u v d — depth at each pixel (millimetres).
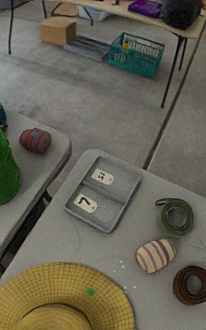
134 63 2293
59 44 2432
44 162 738
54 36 2366
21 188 685
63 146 776
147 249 563
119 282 561
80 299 523
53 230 625
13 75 2101
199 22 1492
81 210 659
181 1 1202
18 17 2859
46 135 733
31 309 494
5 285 516
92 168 730
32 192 681
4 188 595
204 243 627
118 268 581
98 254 598
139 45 2540
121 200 660
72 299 521
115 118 1869
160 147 1745
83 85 2063
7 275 546
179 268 586
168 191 713
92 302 521
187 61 2454
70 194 686
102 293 533
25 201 664
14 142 772
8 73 2116
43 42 2455
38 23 2740
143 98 2025
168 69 2316
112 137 1763
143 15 1424
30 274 544
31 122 823
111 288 541
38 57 2279
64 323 407
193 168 1665
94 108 1914
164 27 1396
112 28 2739
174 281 553
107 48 2321
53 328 402
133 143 1747
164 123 1892
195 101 2073
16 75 2102
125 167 749
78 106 1914
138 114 1913
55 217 645
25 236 1309
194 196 708
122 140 1754
